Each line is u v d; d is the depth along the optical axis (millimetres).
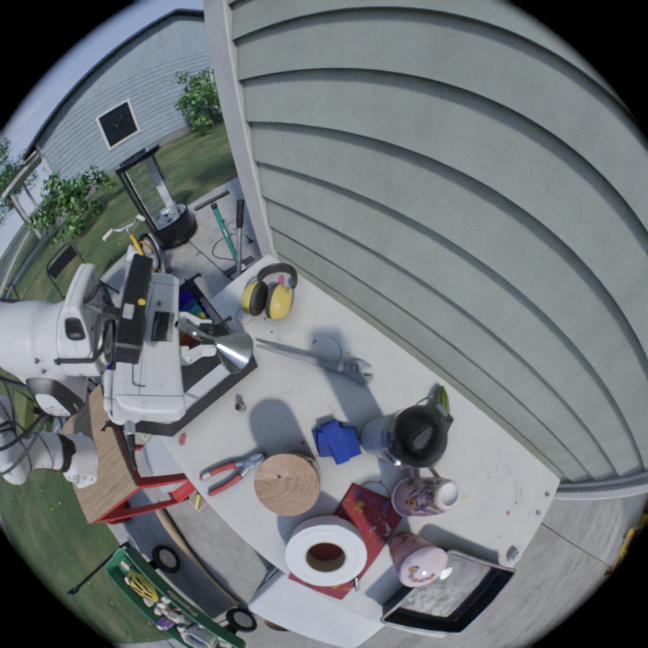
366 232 436
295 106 285
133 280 172
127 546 571
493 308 334
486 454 409
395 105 202
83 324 128
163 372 196
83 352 141
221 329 346
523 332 308
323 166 372
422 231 349
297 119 307
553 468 409
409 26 80
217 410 481
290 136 359
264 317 593
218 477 409
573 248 157
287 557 289
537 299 248
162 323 226
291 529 359
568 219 143
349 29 116
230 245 1455
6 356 69
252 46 185
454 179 241
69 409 156
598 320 168
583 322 193
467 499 364
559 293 212
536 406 366
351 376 503
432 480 308
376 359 533
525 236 214
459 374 532
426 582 196
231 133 421
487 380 468
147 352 197
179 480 591
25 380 99
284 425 467
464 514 346
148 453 823
